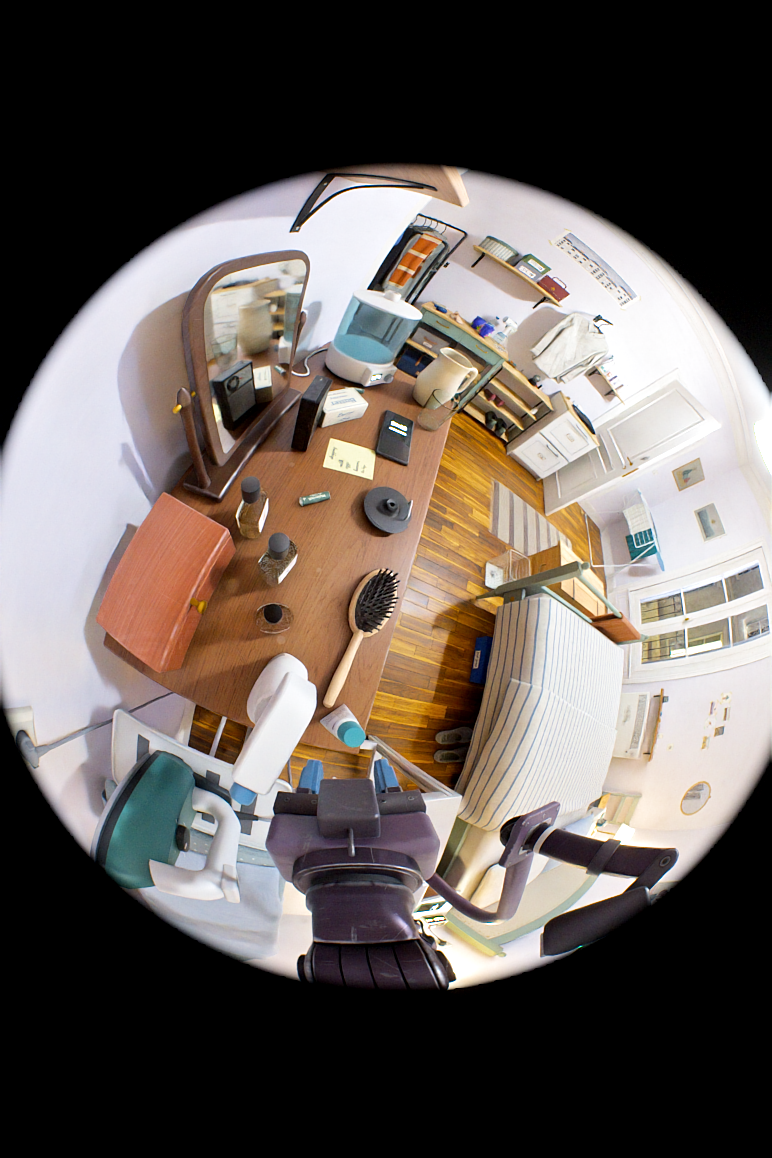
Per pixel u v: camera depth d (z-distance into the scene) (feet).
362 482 1.491
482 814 2.545
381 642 1.306
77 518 0.405
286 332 0.811
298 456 1.347
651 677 5.885
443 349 1.493
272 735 0.379
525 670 3.462
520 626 3.868
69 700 0.360
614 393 4.816
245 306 0.443
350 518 1.400
